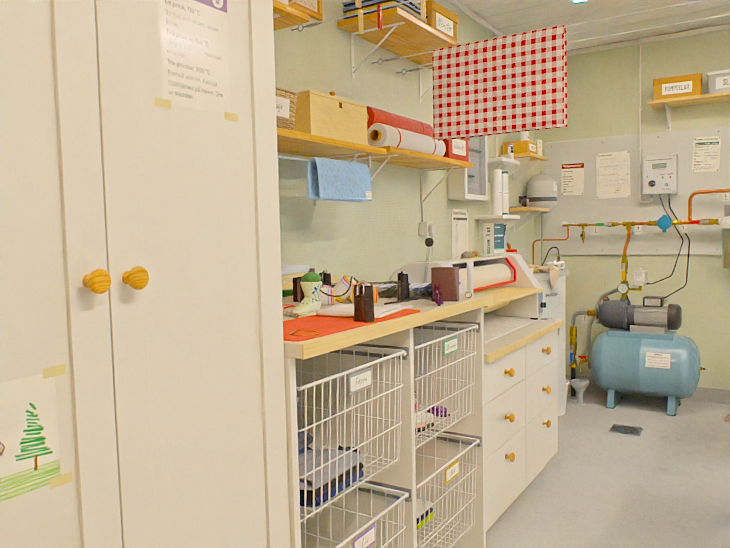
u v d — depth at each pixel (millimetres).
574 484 2715
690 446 3145
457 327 2078
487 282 2600
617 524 2337
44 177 812
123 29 899
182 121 1004
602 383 3857
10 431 780
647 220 4001
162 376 979
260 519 1178
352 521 1771
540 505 2516
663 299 3782
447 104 2373
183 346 1014
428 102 2999
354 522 1768
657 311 3750
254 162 1143
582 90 4172
